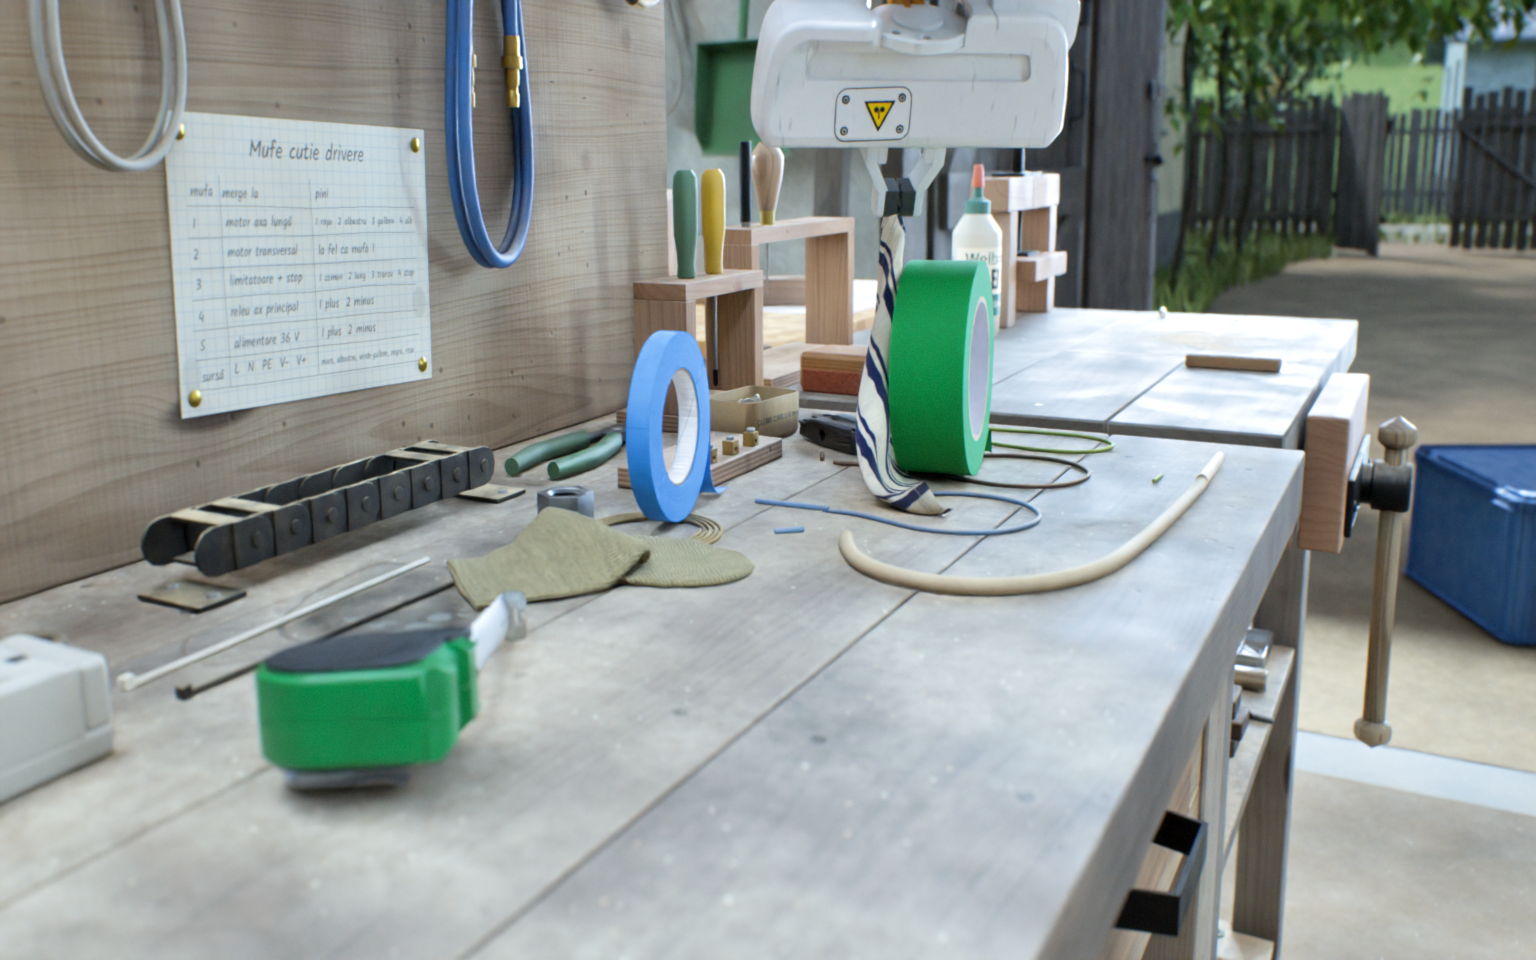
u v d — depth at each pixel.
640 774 0.468
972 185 1.552
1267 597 1.696
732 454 0.899
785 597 0.653
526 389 1.023
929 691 0.535
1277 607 1.692
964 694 0.532
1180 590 0.653
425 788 0.460
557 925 0.376
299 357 0.817
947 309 0.824
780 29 0.783
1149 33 5.007
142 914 0.385
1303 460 0.941
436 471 0.788
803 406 1.201
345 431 0.858
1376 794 2.497
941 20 0.805
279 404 0.808
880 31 0.790
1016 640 0.590
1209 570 0.683
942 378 0.819
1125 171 4.838
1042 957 0.364
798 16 0.782
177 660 0.584
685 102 3.080
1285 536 0.870
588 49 1.059
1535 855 2.273
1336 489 1.078
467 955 0.366
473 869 0.407
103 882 0.403
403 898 0.391
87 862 0.418
